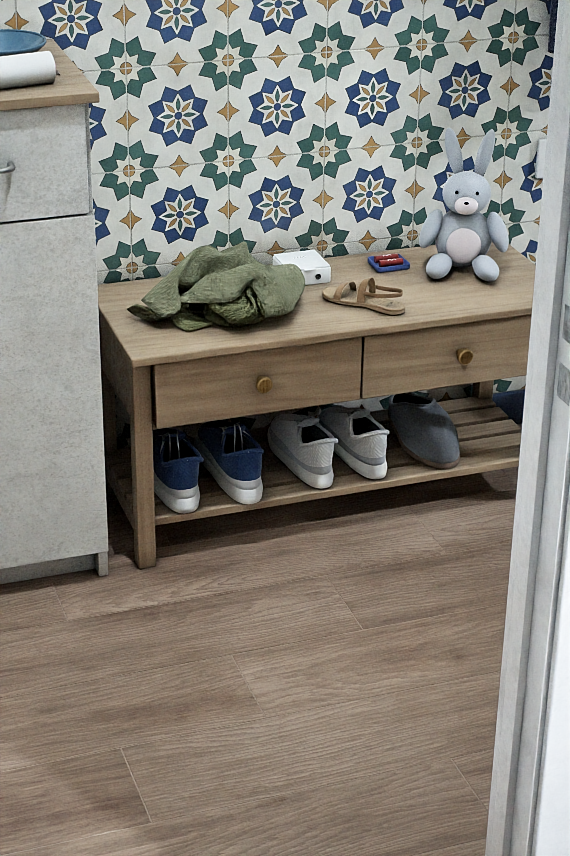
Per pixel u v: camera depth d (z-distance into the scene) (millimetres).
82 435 3085
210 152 3315
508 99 3482
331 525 3434
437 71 3400
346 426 3424
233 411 3168
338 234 3488
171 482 3251
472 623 3128
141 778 2723
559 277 1699
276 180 3388
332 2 3261
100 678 2962
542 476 1804
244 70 3264
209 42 3216
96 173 3258
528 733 1942
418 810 2663
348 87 3351
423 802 2680
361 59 3334
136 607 3161
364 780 2726
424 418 3475
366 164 3439
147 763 2757
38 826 2618
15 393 3003
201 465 3454
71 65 2940
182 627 3104
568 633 1848
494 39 3411
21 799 2674
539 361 1756
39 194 2855
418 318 3214
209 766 2752
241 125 3312
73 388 3037
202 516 3286
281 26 3249
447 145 3339
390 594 3211
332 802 2677
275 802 2676
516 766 1983
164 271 3395
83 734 2822
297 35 3268
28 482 3091
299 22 3257
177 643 3059
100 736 2818
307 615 3144
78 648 3041
